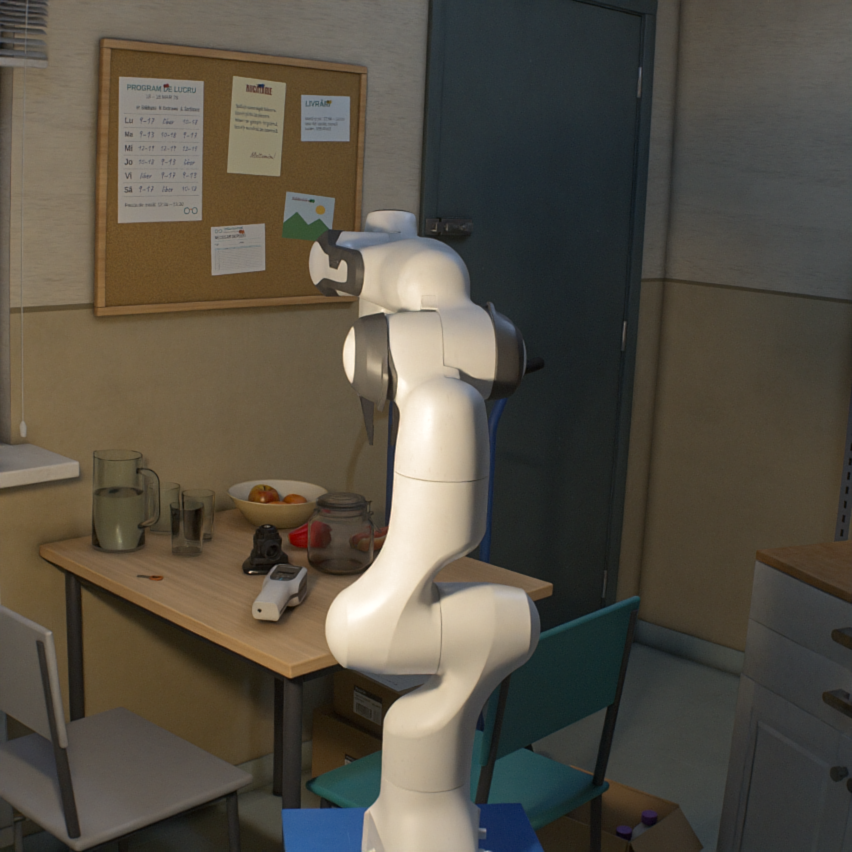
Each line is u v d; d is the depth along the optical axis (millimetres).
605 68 3608
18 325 2422
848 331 3563
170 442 2732
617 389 3901
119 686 2733
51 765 2168
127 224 2550
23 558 2511
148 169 2562
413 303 1539
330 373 3036
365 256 1676
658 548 4113
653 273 3943
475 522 1447
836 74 3496
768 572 2520
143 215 2573
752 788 2567
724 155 3789
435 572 1444
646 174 3807
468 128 3239
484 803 1926
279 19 2749
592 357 3780
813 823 2382
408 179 3116
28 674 1898
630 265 3836
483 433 1440
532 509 3690
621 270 3817
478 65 3227
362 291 1685
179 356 2713
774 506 3793
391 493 3073
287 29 2770
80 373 2542
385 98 3016
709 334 3897
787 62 3601
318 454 3051
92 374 2563
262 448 2922
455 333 1487
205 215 2686
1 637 1933
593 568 3967
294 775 2068
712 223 3847
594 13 3533
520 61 3340
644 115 3756
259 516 2699
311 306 2959
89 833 1946
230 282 2764
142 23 2503
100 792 2085
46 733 1903
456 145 3218
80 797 2061
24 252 2405
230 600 2256
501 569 2514
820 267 3605
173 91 2572
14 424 2451
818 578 2378
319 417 3034
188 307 2687
